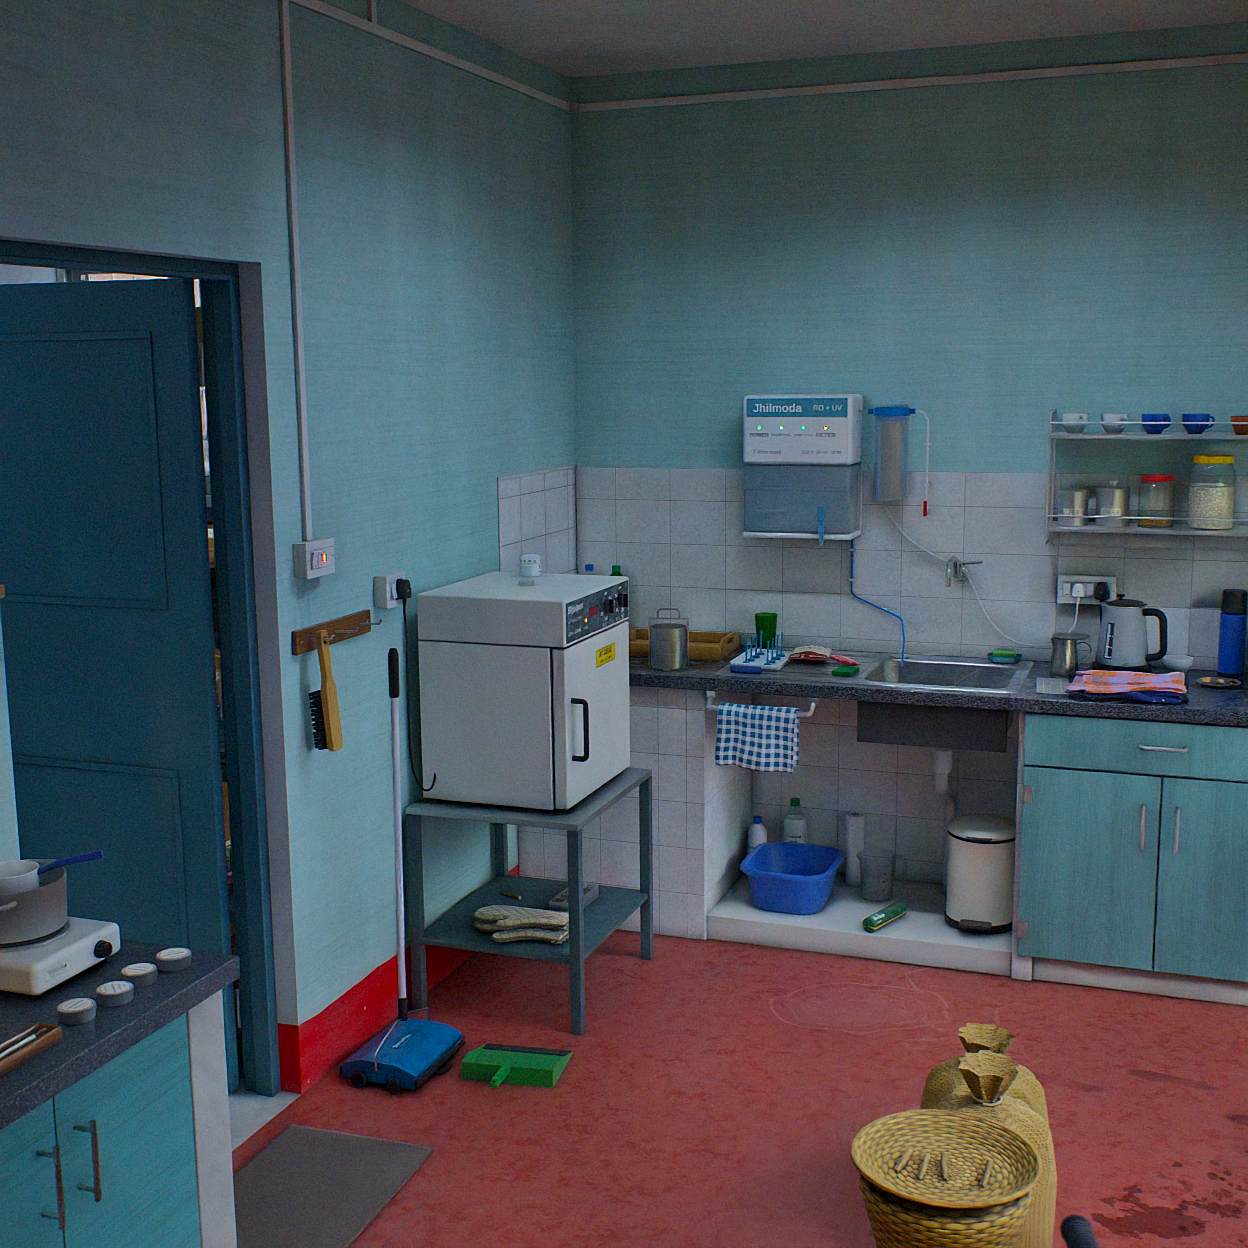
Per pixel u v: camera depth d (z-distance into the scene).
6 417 3.749
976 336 4.817
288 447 3.656
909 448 4.947
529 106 4.854
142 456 3.626
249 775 3.704
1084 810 4.352
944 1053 4.042
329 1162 3.509
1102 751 4.308
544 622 4.069
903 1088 3.849
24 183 2.799
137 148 3.089
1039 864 4.422
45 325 3.664
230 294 3.509
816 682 4.597
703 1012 4.316
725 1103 3.781
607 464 5.322
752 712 4.591
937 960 4.612
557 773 4.132
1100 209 4.631
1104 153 4.602
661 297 5.157
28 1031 2.268
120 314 3.584
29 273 6.049
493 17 4.253
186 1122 2.534
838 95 4.847
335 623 3.867
